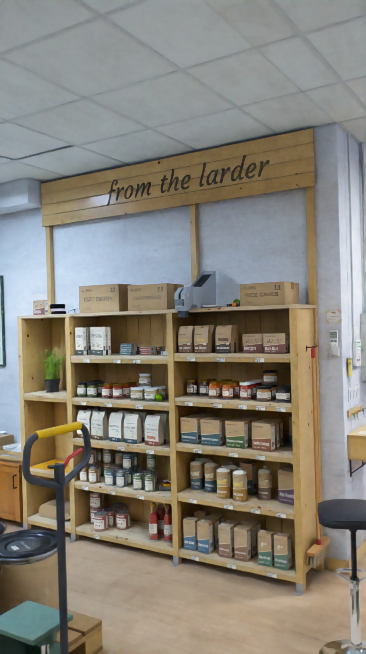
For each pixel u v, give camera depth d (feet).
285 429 12.478
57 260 16.020
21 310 16.793
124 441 13.497
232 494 12.394
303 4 7.407
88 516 14.700
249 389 11.838
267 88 10.055
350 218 12.550
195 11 7.506
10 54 8.548
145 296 13.212
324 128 12.052
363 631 9.761
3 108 10.646
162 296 12.999
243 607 10.690
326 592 11.189
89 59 8.777
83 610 10.740
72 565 12.772
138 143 12.923
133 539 13.323
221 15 7.621
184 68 9.166
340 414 12.003
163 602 10.965
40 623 7.377
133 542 13.309
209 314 13.389
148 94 10.177
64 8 7.350
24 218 16.651
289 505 11.619
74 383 14.289
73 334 14.291
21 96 10.115
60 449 15.904
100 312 13.657
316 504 11.622
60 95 10.118
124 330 14.676
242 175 12.820
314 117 11.564
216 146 13.293
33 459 15.365
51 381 15.086
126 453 13.911
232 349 12.117
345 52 8.776
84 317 14.711
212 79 9.621
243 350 12.092
